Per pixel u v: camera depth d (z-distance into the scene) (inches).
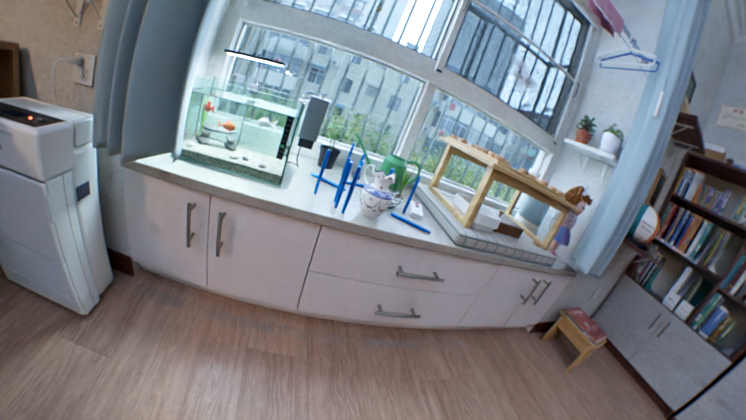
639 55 26.71
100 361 13.96
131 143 14.47
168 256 25.07
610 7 23.93
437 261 31.78
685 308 31.19
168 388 16.34
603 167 39.83
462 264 32.89
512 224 38.00
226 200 23.90
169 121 17.75
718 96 31.85
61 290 13.88
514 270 35.93
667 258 43.71
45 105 12.03
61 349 11.99
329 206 28.23
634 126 29.32
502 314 40.65
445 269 32.65
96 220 17.80
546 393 31.04
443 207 37.92
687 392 23.12
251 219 25.25
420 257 30.98
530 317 44.04
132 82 12.31
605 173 39.20
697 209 34.00
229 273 27.46
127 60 12.21
